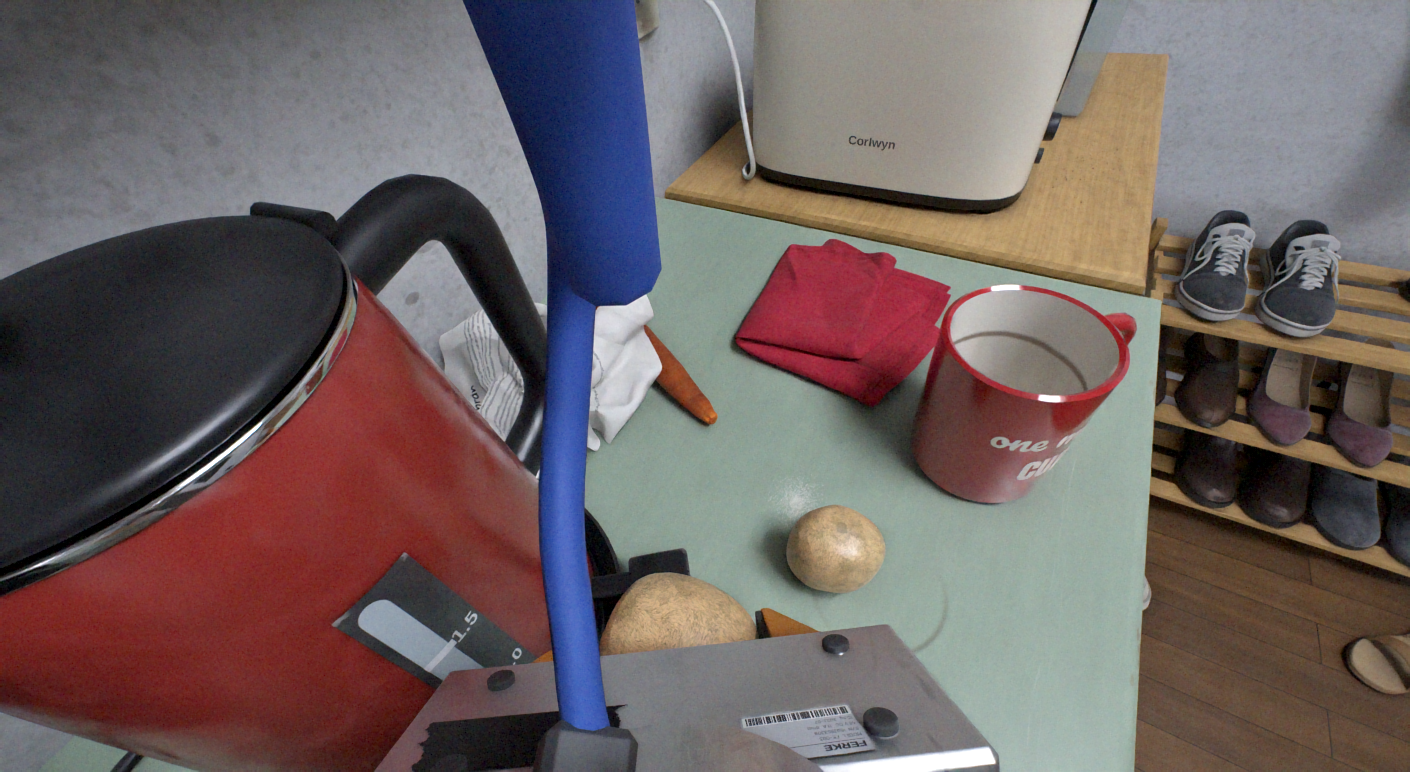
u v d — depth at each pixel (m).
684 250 0.502
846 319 0.382
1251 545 1.118
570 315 0.066
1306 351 0.819
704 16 0.583
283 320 0.119
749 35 0.677
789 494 0.325
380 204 0.179
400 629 0.150
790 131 0.507
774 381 0.384
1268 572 1.081
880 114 0.457
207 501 0.105
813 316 0.392
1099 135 0.553
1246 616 1.035
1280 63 0.822
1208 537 1.138
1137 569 0.274
